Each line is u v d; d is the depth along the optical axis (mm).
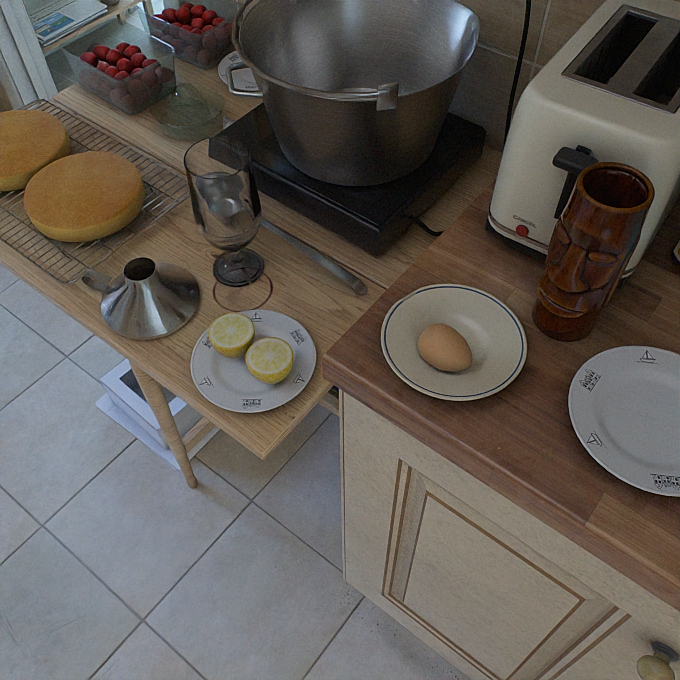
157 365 881
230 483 1594
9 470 1615
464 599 951
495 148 1143
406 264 981
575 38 688
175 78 1265
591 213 567
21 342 1841
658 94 760
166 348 897
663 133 596
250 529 1525
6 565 1481
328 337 905
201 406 844
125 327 899
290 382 848
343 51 1081
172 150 1139
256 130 1065
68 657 1369
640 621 671
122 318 899
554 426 639
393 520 926
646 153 600
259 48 978
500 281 747
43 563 1483
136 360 888
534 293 737
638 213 558
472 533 789
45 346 1833
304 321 921
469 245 780
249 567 1474
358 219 951
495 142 1135
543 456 621
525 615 849
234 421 830
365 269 976
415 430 664
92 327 920
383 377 673
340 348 695
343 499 1002
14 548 1503
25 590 1449
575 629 806
